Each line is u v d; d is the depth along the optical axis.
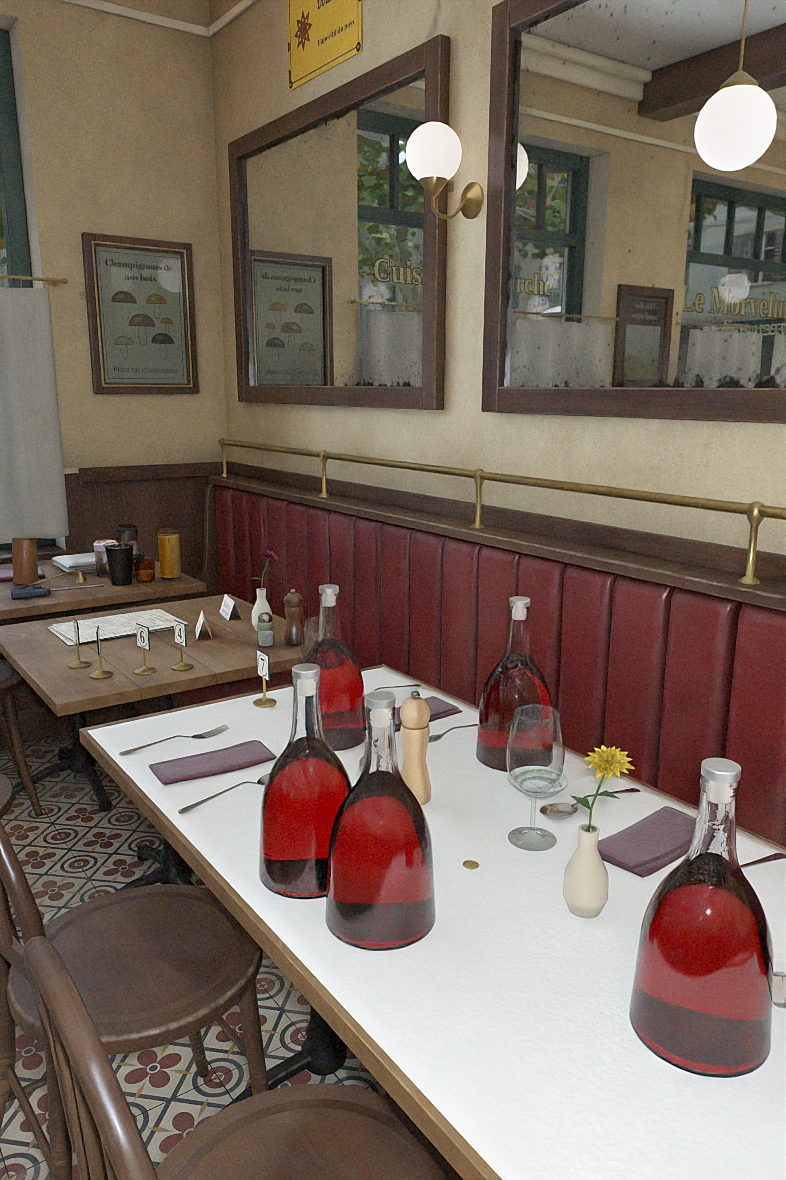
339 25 2.684
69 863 2.607
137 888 1.657
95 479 3.429
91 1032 0.721
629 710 1.920
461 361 2.424
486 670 2.312
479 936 1.042
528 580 2.130
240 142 3.223
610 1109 0.796
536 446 2.228
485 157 2.247
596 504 2.088
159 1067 1.834
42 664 2.045
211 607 2.573
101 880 2.518
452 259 2.401
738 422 1.756
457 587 2.360
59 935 1.516
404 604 2.586
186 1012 1.332
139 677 1.957
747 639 1.657
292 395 3.148
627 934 1.048
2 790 2.054
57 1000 0.739
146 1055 1.866
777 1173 0.735
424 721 1.335
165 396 3.551
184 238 3.478
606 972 0.980
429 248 2.414
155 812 1.343
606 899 1.076
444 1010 0.919
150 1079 1.803
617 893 1.132
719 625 1.706
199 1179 1.056
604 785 1.436
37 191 3.149
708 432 1.815
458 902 1.110
